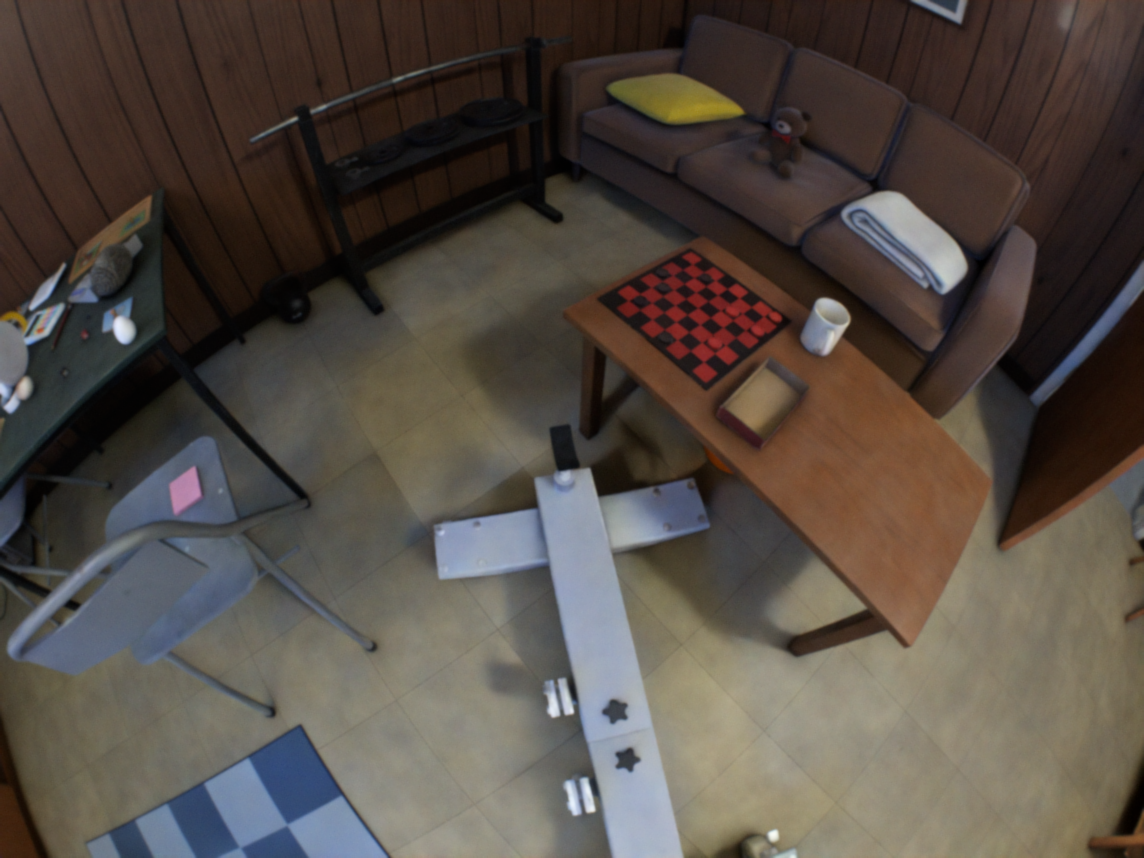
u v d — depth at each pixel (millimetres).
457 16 1233
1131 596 871
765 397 829
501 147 1808
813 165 1414
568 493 1017
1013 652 896
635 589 1099
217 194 1157
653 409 1374
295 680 949
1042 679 822
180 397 1417
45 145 578
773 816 775
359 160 1329
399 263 1749
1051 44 576
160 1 569
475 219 1897
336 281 1708
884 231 1113
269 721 882
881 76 1258
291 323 1591
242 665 952
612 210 1926
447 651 1016
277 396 1410
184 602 615
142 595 411
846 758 831
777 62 1396
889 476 742
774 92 1493
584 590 906
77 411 571
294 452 1297
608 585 911
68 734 699
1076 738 661
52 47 396
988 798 664
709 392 839
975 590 1024
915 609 609
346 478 1254
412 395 1404
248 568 660
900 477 740
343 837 737
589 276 1684
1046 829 513
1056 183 894
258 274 1474
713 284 992
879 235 1136
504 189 1979
